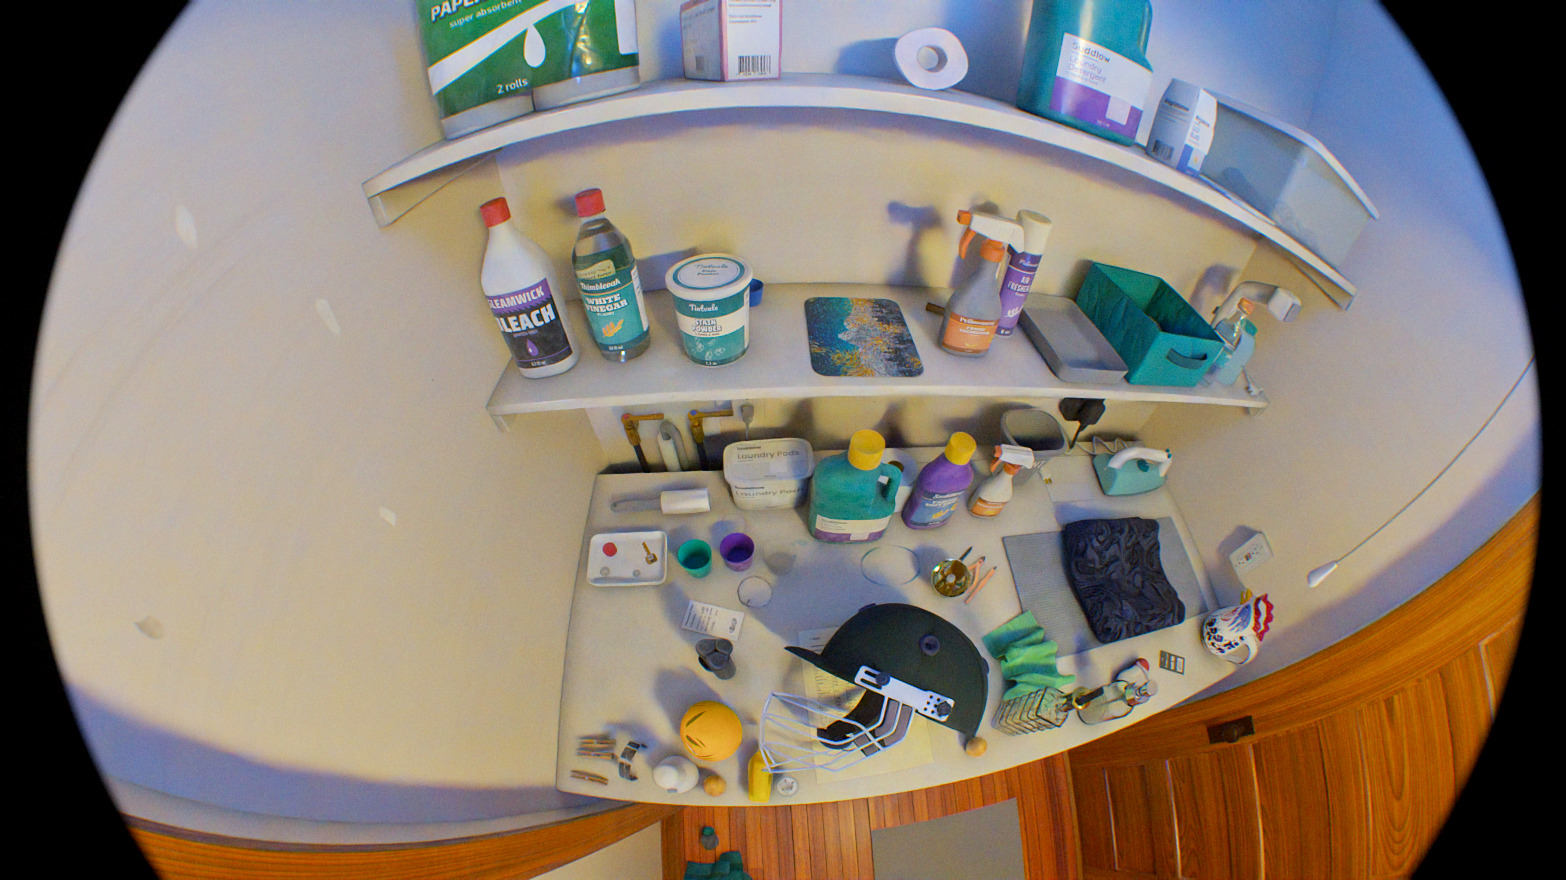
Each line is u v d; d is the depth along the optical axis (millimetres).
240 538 161
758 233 667
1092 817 1062
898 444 1134
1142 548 855
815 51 428
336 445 280
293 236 190
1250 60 253
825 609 834
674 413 980
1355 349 361
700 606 831
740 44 285
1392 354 266
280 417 209
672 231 650
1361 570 350
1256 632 562
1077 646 751
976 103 304
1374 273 268
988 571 877
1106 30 219
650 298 718
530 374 582
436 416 446
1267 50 215
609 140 510
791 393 585
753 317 676
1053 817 1176
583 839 499
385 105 242
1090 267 702
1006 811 1226
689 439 1073
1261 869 305
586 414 975
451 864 224
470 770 391
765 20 271
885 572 882
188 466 114
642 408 960
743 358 613
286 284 196
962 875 1076
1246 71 276
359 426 313
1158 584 804
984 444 1153
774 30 282
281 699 164
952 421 1070
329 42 125
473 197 462
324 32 112
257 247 153
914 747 661
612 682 728
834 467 771
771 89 272
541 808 522
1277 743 461
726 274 522
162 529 86
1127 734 960
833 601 844
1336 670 335
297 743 163
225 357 144
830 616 825
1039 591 835
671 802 596
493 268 445
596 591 842
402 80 248
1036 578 854
